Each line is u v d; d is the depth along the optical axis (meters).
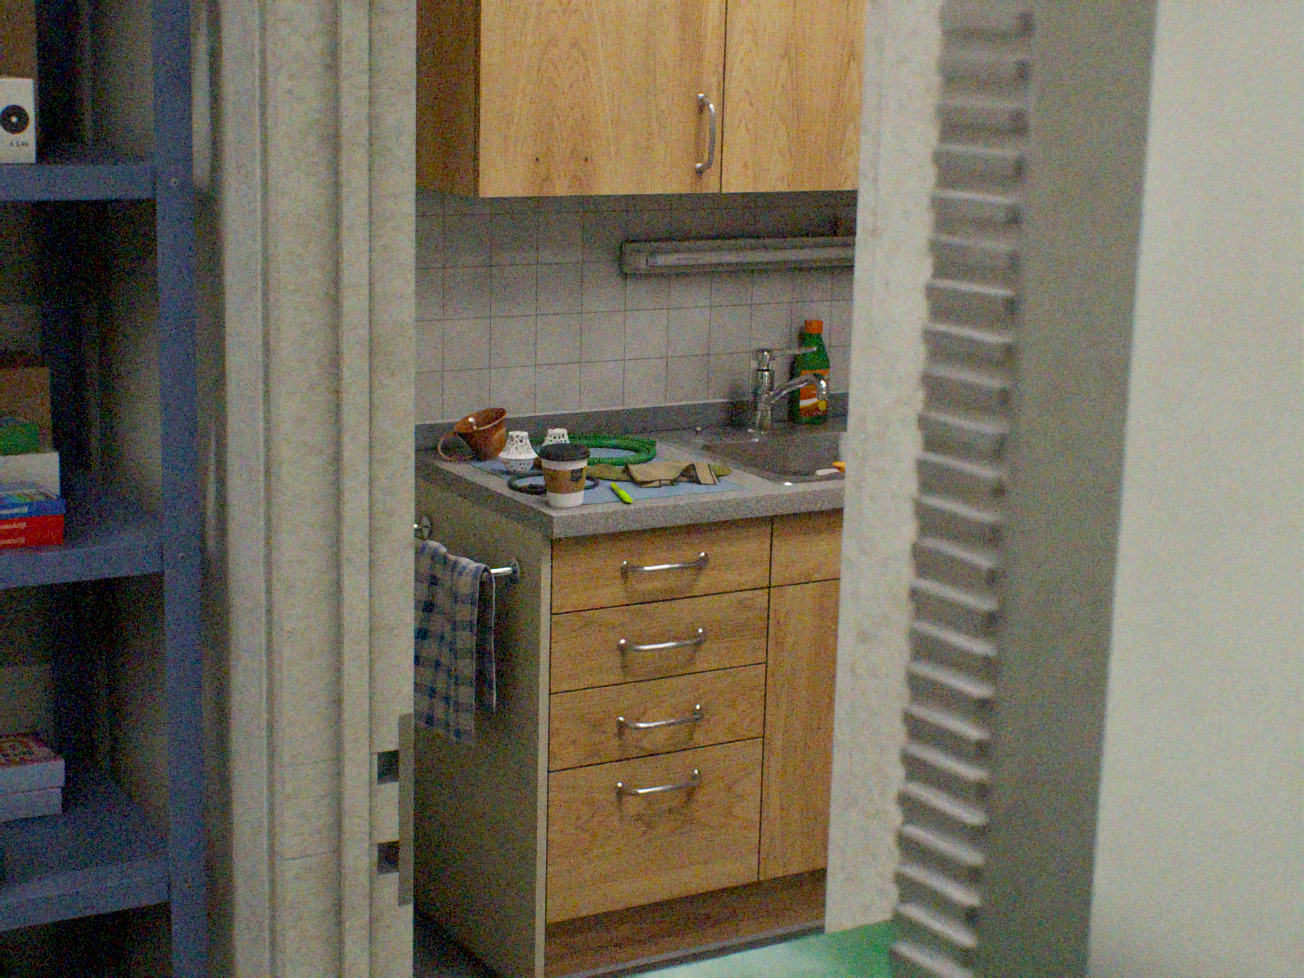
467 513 4.052
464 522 4.067
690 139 4.096
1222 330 0.966
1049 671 0.601
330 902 2.074
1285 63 0.922
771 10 4.129
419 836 4.370
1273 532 0.950
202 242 2.107
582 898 3.992
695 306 4.540
